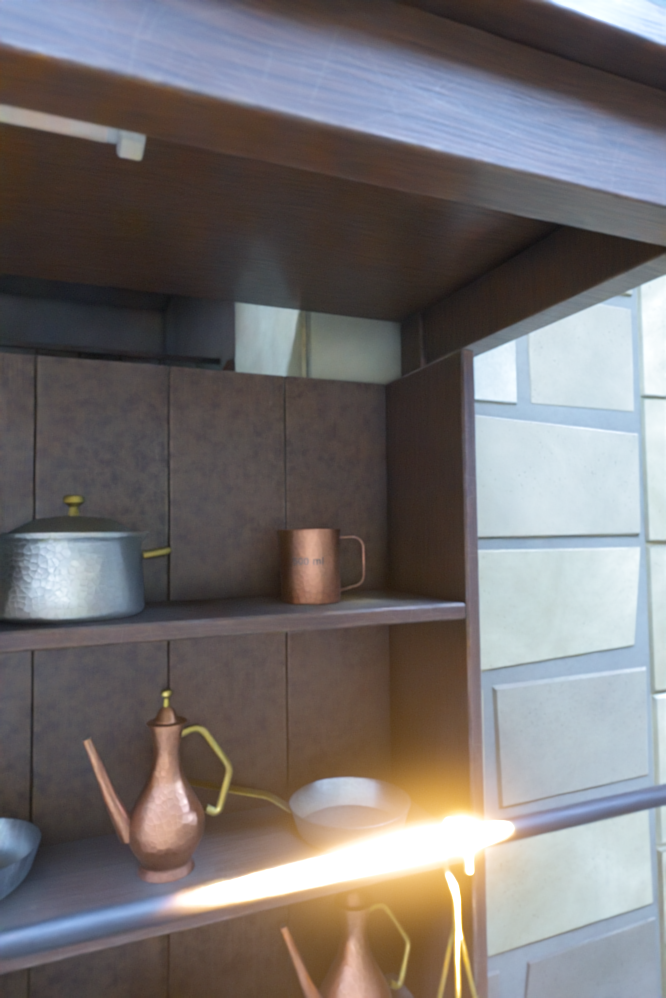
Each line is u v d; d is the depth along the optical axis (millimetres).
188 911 380
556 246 784
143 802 792
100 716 912
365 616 823
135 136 469
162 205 714
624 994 1256
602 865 1249
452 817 908
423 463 990
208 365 2538
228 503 997
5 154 615
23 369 897
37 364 904
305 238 799
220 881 397
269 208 724
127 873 803
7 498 882
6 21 346
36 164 632
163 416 966
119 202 707
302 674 1028
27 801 872
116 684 922
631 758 1291
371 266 887
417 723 1001
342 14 424
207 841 883
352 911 888
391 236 796
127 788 921
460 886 889
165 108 397
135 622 729
